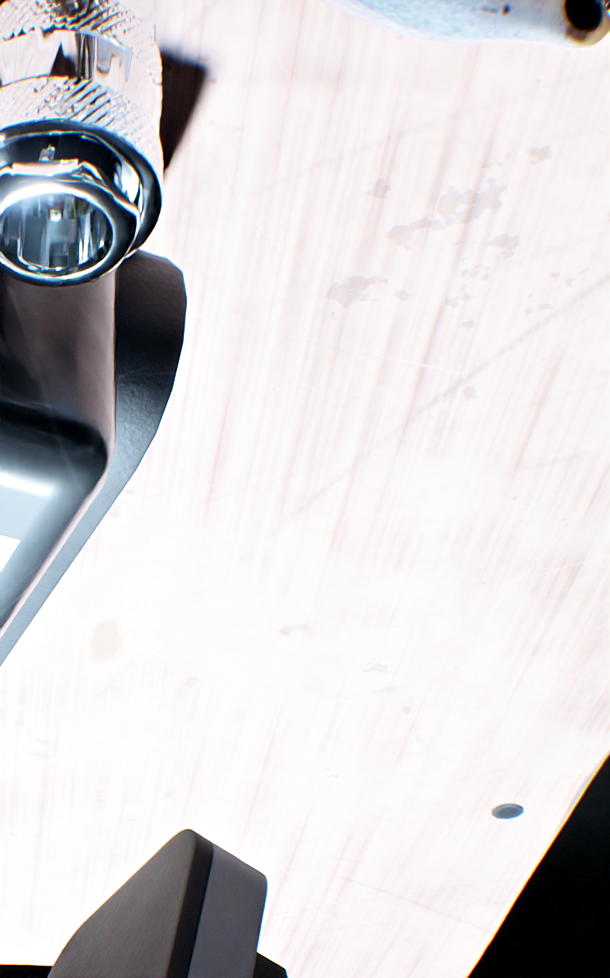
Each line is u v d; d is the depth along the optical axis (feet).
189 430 1.082
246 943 0.401
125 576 1.218
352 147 0.878
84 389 0.737
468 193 0.898
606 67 0.817
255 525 1.160
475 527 1.145
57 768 1.454
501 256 0.935
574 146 0.863
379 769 1.427
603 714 1.335
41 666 1.322
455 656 1.278
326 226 0.927
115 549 1.192
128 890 0.441
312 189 0.905
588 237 0.917
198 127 0.875
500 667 1.287
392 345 1.003
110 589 1.232
